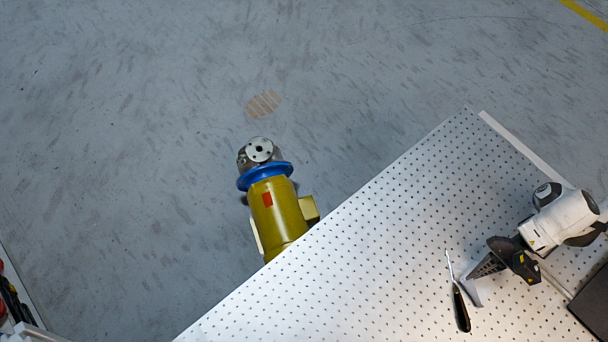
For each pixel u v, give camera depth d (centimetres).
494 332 136.6
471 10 291.1
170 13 293.5
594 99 258.7
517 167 161.5
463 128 169.2
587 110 255.4
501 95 260.8
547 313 138.9
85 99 263.5
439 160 163.2
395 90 263.4
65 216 230.7
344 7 293.8
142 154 246.5
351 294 142.2
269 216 207.5
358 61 273.5
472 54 274.7
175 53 278.3
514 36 280.7
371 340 136.0
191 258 220.0
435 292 142.2
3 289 191.9
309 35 283.4
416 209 154.8
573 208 127.2
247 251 221.2
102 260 220.1
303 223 209.1
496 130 168.9
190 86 266.7
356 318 139.0
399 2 295.1
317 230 151.9
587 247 148.0
